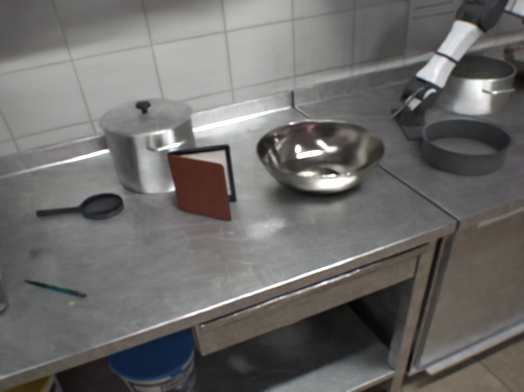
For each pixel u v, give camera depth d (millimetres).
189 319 932
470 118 1359
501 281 1466
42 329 914
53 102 1334
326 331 1662
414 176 1261
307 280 1007
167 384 1395
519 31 1881
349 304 1811
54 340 891
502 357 1766
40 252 1096
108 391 1513
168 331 928
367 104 1614
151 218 1177
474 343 1673
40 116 1342
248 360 1584
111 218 1185
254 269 1017
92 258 1071
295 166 1309
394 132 1453
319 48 1570
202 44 1408
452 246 1229
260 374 1538
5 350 876
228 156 1124
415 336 1473
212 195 1114
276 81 1578
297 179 1121
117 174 1286
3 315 946
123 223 1167
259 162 1356
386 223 1114
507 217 1256
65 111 1362
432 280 1292
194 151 1100
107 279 1015
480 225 1157
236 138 1473
